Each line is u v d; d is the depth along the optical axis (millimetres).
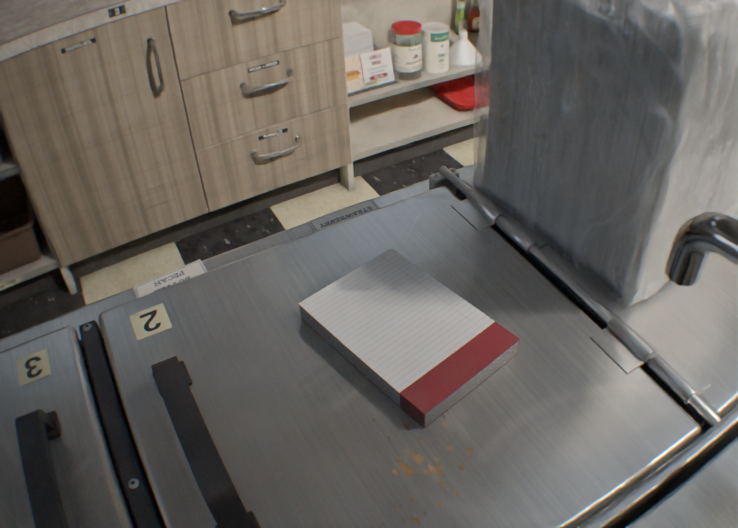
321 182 1959
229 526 317
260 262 499
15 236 1480
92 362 431
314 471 359
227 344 436
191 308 463
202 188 1665
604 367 408
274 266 495
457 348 407
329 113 1729
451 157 2084
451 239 513
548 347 424
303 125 1710
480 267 487
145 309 463
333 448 371
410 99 2132
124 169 1509
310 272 489
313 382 410
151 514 340
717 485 198
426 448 369
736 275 468
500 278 477
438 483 351
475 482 350
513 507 336
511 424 379
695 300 450
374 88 1824
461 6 2066
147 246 1767
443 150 2117
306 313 439
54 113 1324
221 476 319
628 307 448
